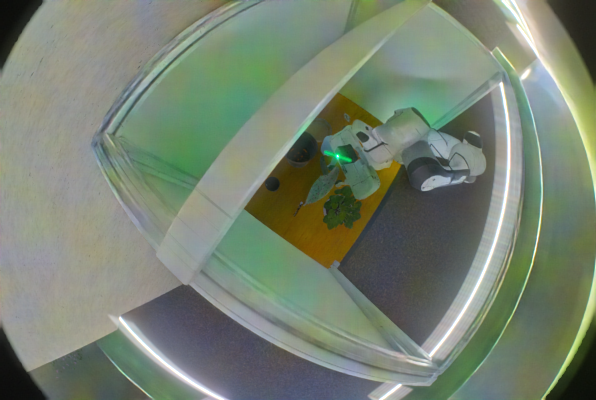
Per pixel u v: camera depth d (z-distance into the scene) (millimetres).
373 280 1717
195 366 1539
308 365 1592
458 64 403
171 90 259
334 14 454
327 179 569
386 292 1702
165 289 1086
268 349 1616
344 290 650
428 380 127
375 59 706
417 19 357
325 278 656
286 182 1054
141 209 152
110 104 223
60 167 151
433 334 1621
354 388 1529
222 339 1616
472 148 464
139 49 196
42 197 106
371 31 161
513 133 197
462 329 154
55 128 100
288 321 142
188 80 277
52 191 139
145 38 186
